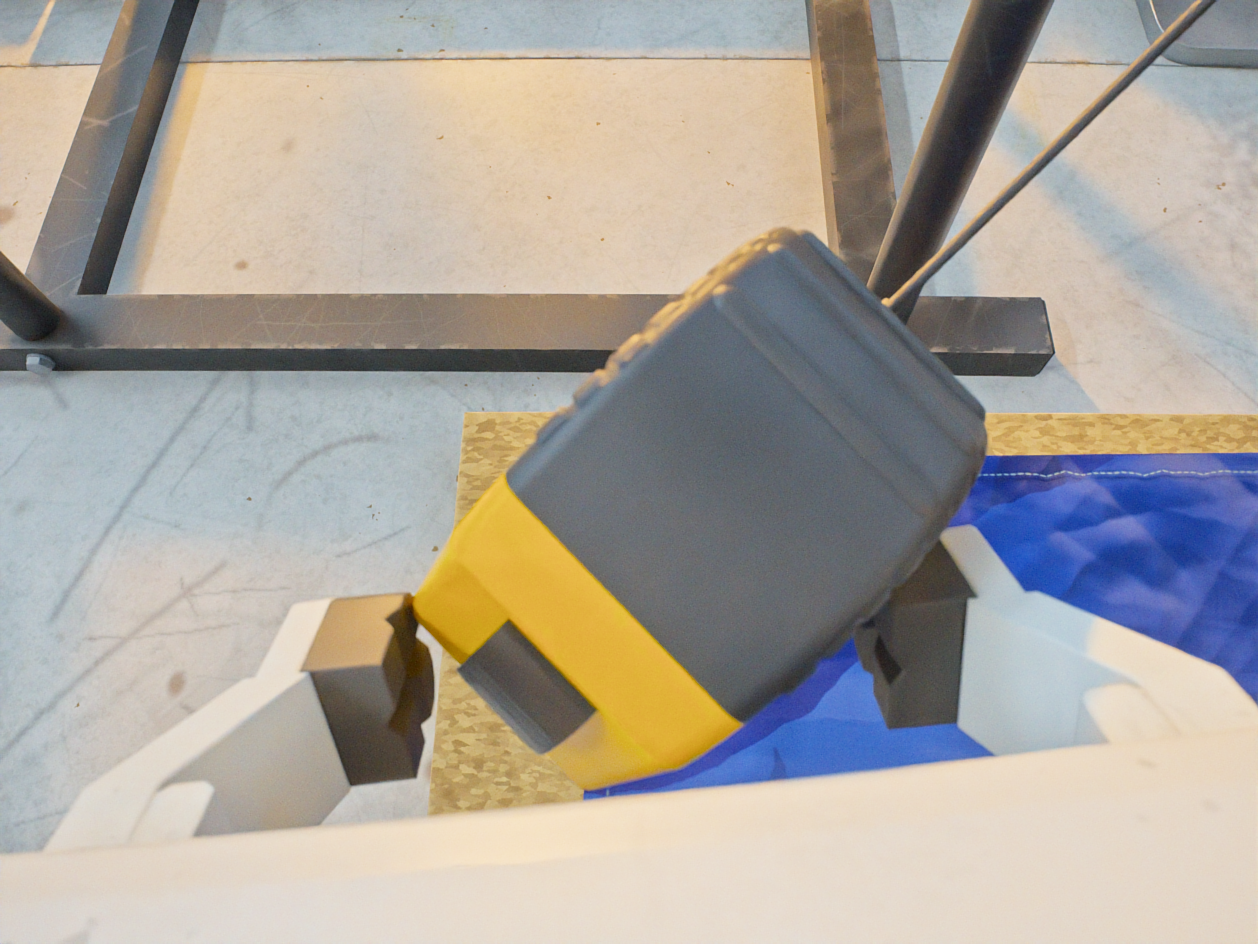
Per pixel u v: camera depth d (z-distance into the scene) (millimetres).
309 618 109
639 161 470
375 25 518
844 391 88
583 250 448
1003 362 402
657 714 88
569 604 87
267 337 410
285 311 415
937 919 54
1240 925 51
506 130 482
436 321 410
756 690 84
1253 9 488
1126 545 358
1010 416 385
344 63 506
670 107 485
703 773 328
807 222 451
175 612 379
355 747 105
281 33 518
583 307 411
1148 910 53
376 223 459
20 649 375
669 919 56
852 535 84
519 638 91
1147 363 414
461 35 512
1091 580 353
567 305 411
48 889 64
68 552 392
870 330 93
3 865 68
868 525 84
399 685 105
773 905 56
